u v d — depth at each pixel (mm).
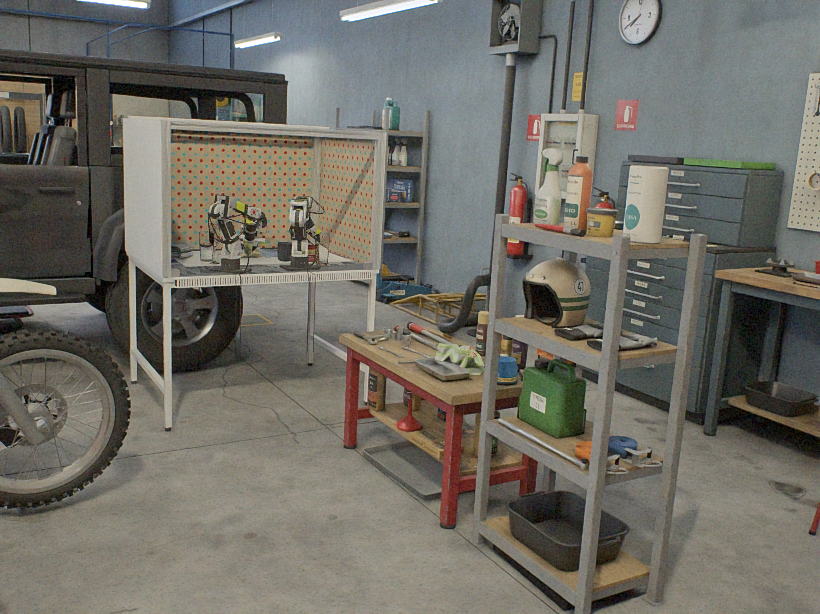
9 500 3013
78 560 2798
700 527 3294
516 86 6494
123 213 4695
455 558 2947
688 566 2979
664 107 5189
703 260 2498
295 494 3395
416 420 3669
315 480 3542
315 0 9775
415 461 3803
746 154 4681
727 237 4451
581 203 2656
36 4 14635
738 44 4688
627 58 5442
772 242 4535
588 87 5781
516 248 6393
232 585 2695
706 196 4559
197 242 4775
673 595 2779
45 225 4529
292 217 4093
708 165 4548
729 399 4372
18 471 3473
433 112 7597
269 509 3249
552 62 6068
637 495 3567
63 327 5906
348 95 9136
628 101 5452
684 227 4706
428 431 3550
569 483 3655
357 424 4254
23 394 3057
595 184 5772
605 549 2749
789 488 3730
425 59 7669
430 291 7625
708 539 3196
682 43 5037
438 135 7543
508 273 6721
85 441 3835
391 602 2647
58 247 4577
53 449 3723
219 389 4700
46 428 2950
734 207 4402
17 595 2574
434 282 7746
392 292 7419
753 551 3118
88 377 4790
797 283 3888
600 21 5642
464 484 3176
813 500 3613
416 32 7785
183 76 4757
